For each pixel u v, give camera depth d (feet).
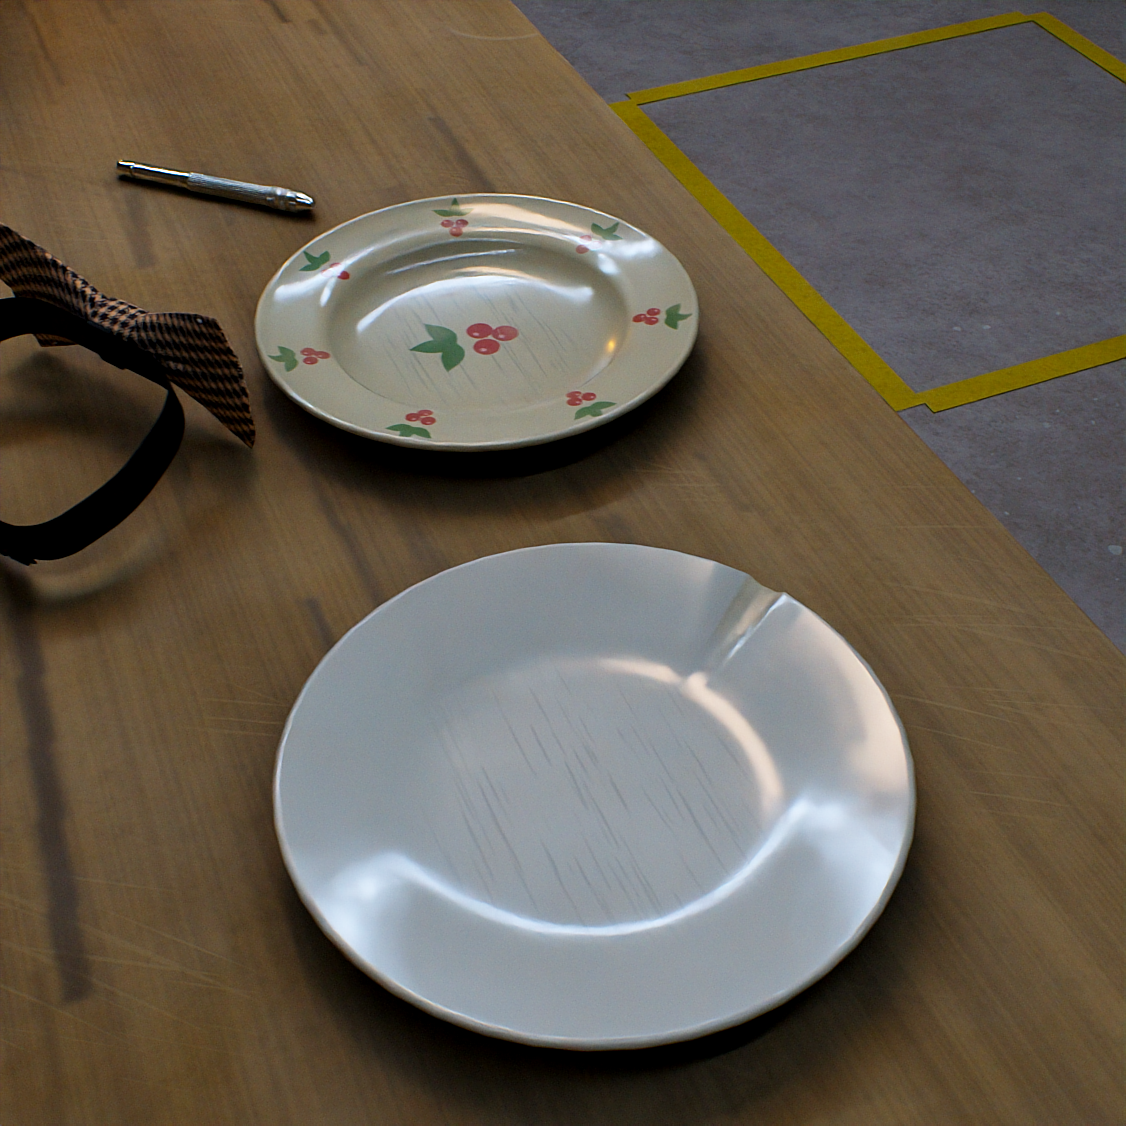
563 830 1.499
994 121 8.537
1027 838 1.509
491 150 2.499
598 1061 1.345
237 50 2.773
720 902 1.432
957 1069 1.335
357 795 1.508
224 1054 1.355
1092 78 8.886
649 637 1.670
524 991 1.340
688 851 1.479
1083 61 9.041
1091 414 6.659
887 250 7.614
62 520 1.727
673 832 1.496
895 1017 1.372
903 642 1.700
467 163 2.469
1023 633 1.707
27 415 2.015
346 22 2.850
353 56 2.749
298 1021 1.377
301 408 2.018
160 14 2.886
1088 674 1.662
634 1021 1.302
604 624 1.680
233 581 1.785
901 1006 1.379
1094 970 1.403
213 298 2.204
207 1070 1.345
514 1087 1.329
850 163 8.230
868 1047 1.351
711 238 2.300
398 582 1.780
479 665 1.648
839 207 7.911
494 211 2.247
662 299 2.080
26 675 1.683
